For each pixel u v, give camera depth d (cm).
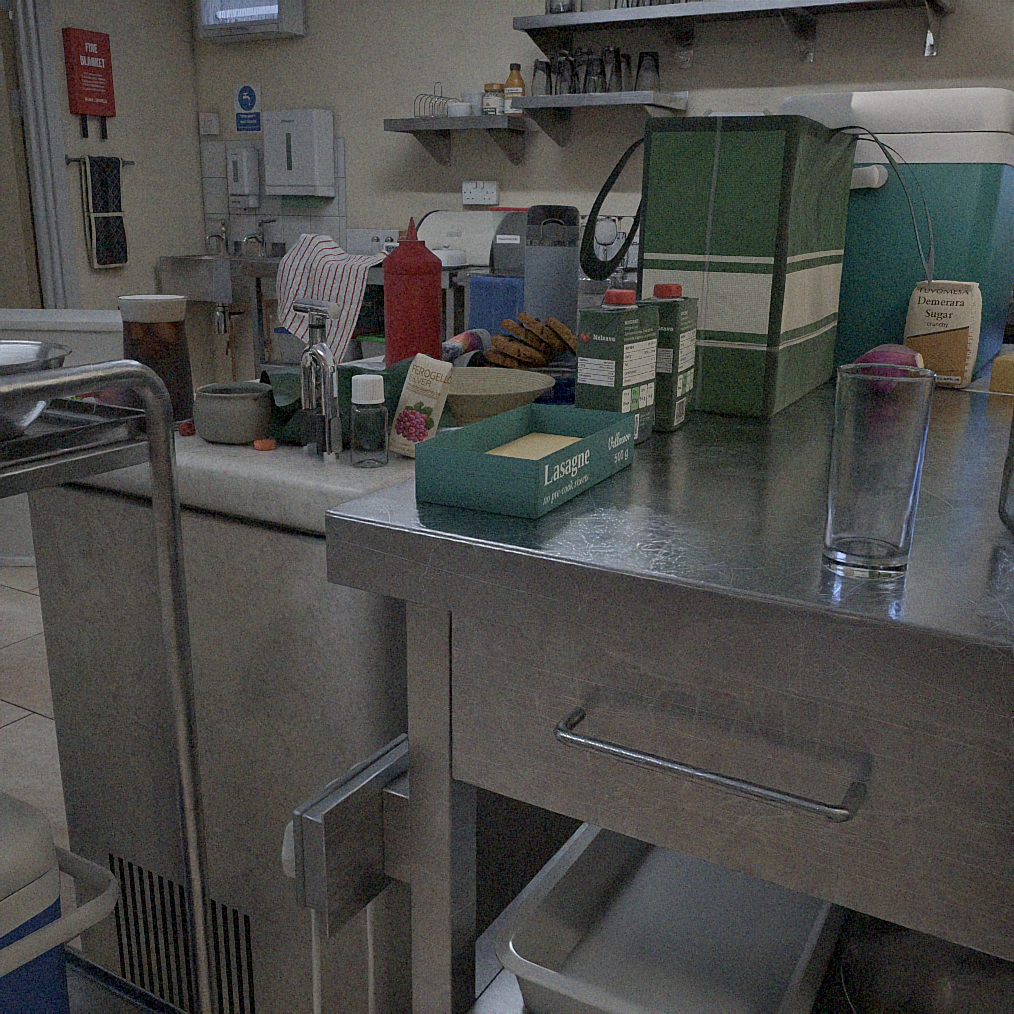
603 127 362.7
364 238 423.2
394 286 138.2
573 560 64.3
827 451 93.3
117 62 413.8
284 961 121.6
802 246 111.8
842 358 138.9
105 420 101.6
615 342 89.4
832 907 90.9
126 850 132.4
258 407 113.9
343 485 100.5
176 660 102.6
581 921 96.8
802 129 100.4
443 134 394.3
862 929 83.1
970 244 128.0
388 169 410.7
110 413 101.5
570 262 151.4
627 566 62.8
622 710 67.4
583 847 98.9
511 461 71.5
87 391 88.9
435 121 368.0
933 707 55.2
